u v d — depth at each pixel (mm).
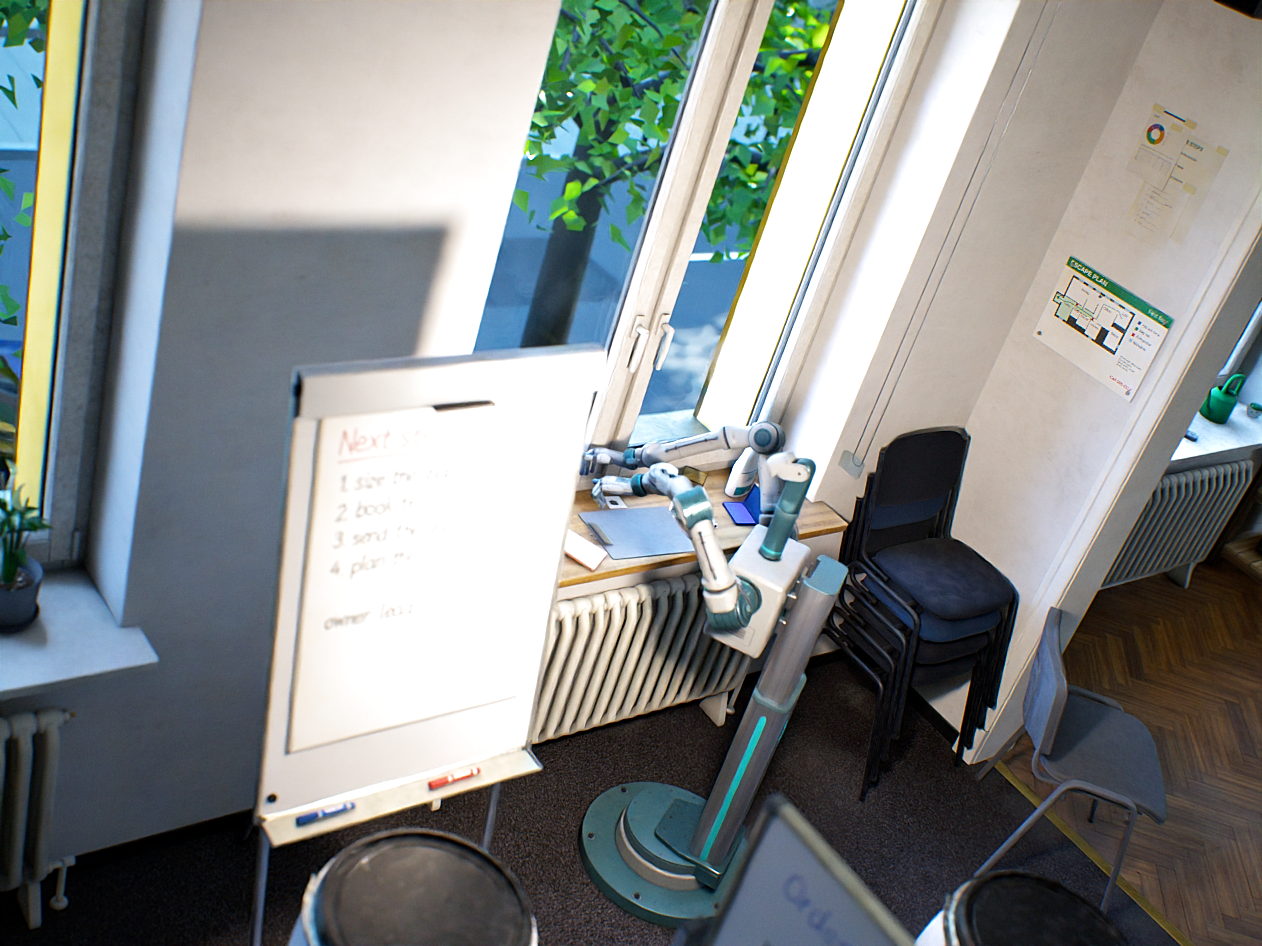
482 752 3411
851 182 4407
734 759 4093
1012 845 4672
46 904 3741
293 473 2772
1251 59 4178
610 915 4220
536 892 4217
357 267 3248
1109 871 4978
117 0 2834
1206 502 6365
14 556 3251
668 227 4046
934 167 4294
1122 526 4825
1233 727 5945
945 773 5187
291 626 2921
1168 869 5078
